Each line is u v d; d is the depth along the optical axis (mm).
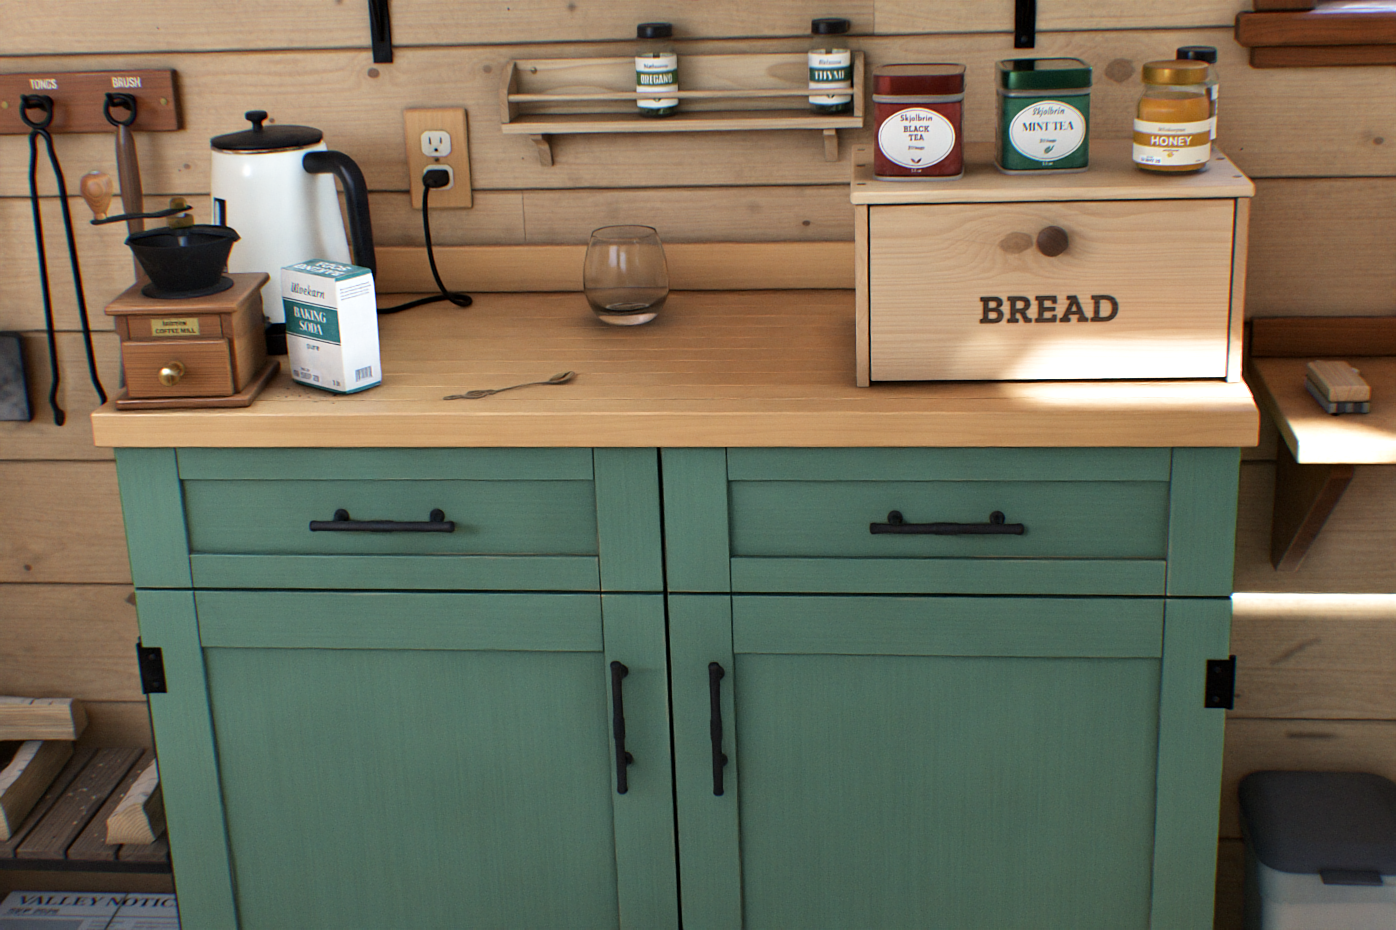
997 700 1910
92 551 2473
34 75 2257
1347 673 2346
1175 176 1825
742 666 1927
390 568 1925
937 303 1841
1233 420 1767
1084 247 1812
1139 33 2130
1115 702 1898
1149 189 1786
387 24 2207
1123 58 2140
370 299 1907
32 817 2367
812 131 2202
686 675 1928
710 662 1921
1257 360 2207
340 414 1858
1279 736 2383
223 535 1941
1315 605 2323
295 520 1927
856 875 1991
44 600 2503
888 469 1836
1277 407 2048
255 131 2060
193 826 2047
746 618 1902
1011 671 1898
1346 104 2131
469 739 1987
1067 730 1913
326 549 1934
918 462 1831
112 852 2283
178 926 2481
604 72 2192
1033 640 1877
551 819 2007
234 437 1877
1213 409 1771
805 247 2225
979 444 1800
